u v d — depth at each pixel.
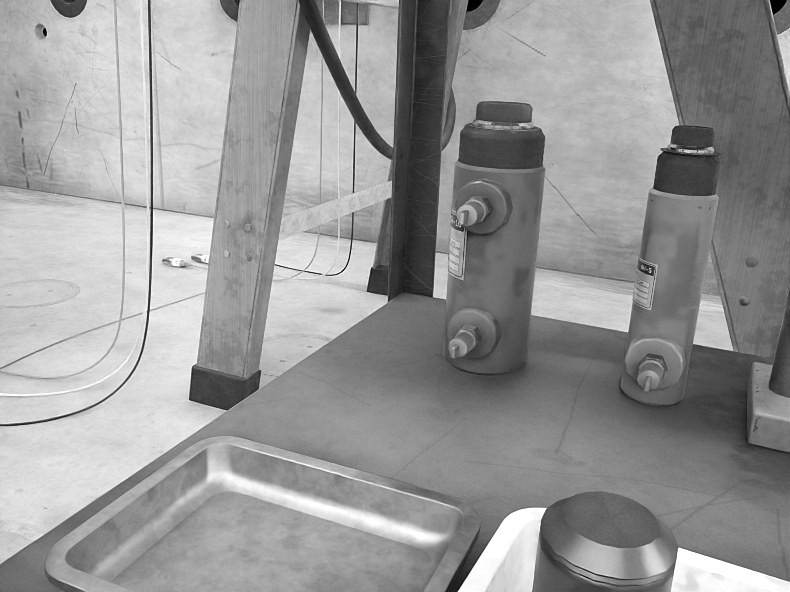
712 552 0.320
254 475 0.345
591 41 1.304
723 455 0.398
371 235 1.592
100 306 1.151
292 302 1.203
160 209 1.806
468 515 0.302
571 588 0.226
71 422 0.805
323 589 0.283
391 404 0.440
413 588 0.286
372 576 0.291
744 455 0.399
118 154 1.825
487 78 1.398
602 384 0.478
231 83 0.742
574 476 0.373
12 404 0.839
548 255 1.441
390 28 1.450
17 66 1.885
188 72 1.674
